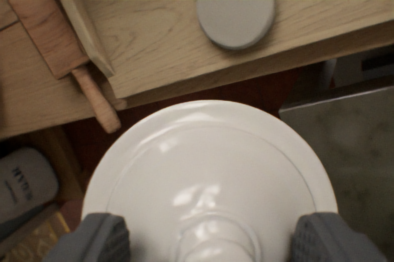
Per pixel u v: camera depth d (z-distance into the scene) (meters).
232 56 0.345
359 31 0.308
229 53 0.345
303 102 0.403
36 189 1.589
